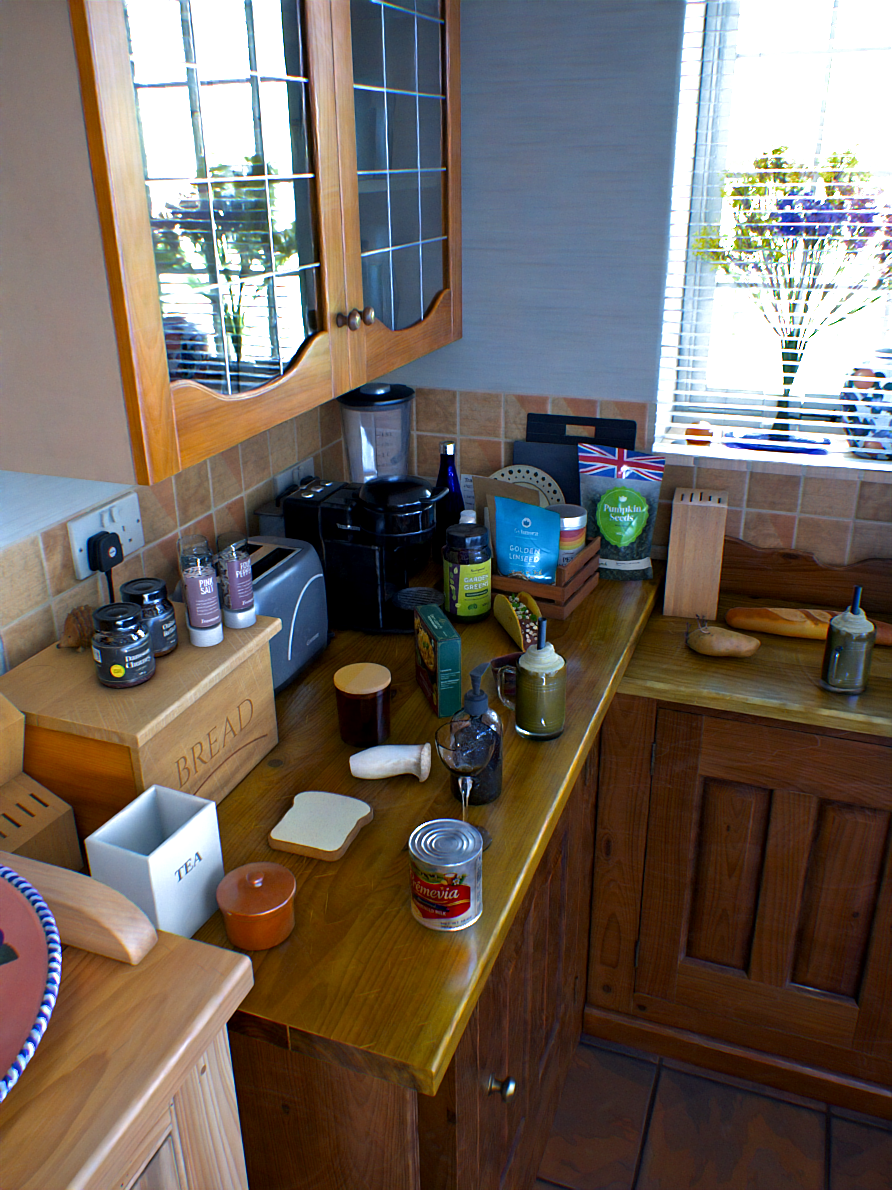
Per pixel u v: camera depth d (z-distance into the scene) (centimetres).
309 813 126.4
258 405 129.3
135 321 104.4
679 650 177.2
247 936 105.2
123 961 86.6
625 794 179.0
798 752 163.8
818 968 178.3
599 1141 180.4
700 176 199.2
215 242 117.3
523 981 143.3
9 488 127.0
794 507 193.0
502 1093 129.0
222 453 170.6
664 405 204.1
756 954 181.8
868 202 179.1
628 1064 195.5
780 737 163.9
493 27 180.6
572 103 180.6
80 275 103.5
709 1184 172.5
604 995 198.6
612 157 181.7
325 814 126.1
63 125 97.7
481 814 127.8
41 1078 76.0
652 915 186.9
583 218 187.5
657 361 192.5
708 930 183.8
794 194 184.8
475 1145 127.6
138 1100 74.2
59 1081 75.7
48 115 97.9
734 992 186.8
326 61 134.1
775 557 193.4
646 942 189.8
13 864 90.7
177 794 109.9
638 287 188.5
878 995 175.7
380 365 163.0
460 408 210.3
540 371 201.5
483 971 104.6
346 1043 95.2
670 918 185.7
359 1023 97.2
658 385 194.5
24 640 132.2
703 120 195.3
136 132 100.7
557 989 173.6
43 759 119.3
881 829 164.5
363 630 176.2
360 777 134.6
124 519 146.8
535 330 198.8
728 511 197.9
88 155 98.0
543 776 135.3
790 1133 181.2
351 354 152.5
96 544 139.6
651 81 174.7
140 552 153.2
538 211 189.9
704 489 192.3
